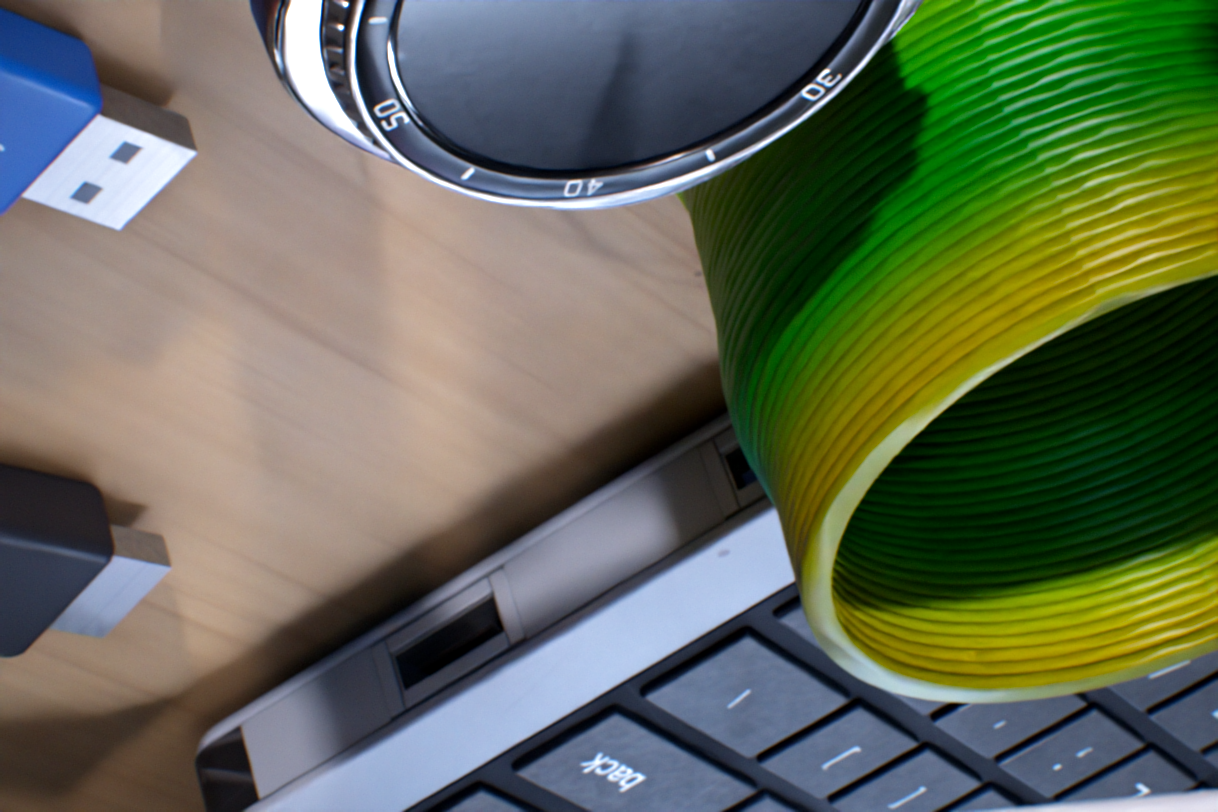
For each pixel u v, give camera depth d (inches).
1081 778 16.05
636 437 13.66
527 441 13.45
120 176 10.95
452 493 13.61
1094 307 9.17
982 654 11.06
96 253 11.64
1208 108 9.49
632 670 13.96
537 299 12.64
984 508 11.55
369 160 11.65
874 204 9.70
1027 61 9.66
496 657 13.72
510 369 12.98
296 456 13.05
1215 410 11.57
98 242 11.59
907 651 10.82
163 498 13.02
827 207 9.84
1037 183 9.42
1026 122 9.54
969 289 9.36
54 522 12.42
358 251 12.07
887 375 9.49
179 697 14.33
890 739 15.08
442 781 14.29
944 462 11.62
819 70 8.56
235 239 11.80
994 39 9.74
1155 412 11.69
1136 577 11.37
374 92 8.08
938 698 10.93
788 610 13.82
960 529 11.44
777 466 10.15
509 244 12.30
